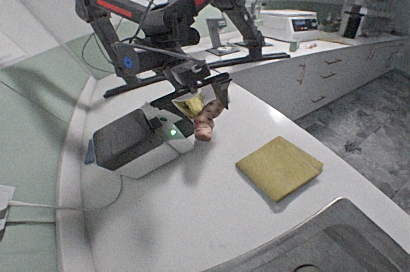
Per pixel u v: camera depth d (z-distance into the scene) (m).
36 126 0.250
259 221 0.233
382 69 1.762
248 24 0.414
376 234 0.182
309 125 1.457
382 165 1.079
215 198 0.268
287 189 0.248
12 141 0.177
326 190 0.260
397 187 0.921
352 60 1.056
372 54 1.097
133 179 0.300
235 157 0.330
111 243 0.195
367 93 1.768
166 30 0.194
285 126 0.379
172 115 0.438
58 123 0.334
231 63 0.624
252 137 0.363
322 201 0.246
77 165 0.317
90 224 0.219
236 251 0.195
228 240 0.210
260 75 0.709
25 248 0.103
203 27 0.837
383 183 0.969
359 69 1.283
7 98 0.193
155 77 0.607
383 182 0.975
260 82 0.751
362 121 1.440
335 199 0.244
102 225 0.220
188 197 0.271
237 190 0.278
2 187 0.115
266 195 0.267
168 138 0.281
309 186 0.271
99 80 0.740
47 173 0.222
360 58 1.103
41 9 0.324
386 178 0.993
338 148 1.251
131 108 0.485
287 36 0.808
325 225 0.212
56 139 0.300
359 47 0.944
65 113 0.385
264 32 0.928
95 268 0.156
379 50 1.188
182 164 0.324
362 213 0.214
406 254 0.144
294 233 0.208
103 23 0.308
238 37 1.006
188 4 0.196
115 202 0.259
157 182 0.295
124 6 0.244
